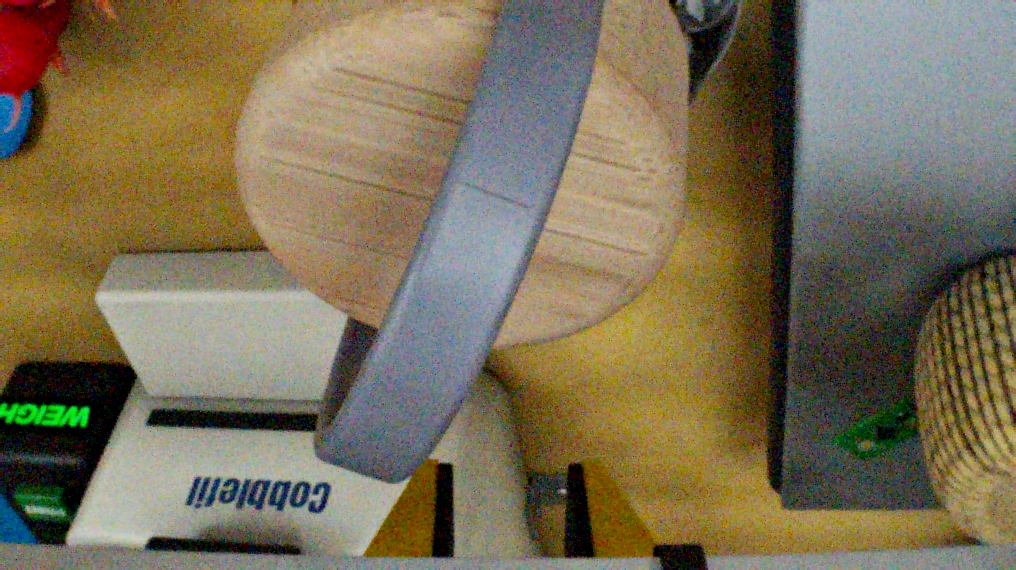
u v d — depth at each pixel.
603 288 0.125
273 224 0.125
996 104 0.294
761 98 0.363
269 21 0.369
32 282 0.484
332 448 0.106
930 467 0.315
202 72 0.388
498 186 0.092
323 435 0.111
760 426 0.481
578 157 0.112
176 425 0.470
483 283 0.093
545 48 0.097
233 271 0.437
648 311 0.441
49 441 0.483
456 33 0.105
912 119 0.302
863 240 0.336
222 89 0.393
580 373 0.473
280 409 0.470
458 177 0.092
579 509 0.148
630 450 0.505
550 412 0.494
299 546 0.419
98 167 0.428
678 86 0.122
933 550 0.102
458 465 0.438
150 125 0.409
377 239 0.124
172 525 0.433
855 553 0.102
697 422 0.485
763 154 0.379
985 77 0.288
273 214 0.124
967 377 0.302
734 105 0.367
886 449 0.401
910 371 0.373
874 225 0.331
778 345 0.389
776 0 0.298
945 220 0.325
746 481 0.510
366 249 0.126
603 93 0.108
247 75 0.387
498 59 0.095
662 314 0.441
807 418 0.398
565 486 0.529
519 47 0.096
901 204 0.324
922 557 0.101
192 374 0.466
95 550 0.102
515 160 0.093
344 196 0.120
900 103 0.299
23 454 0.480
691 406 0.478
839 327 0.363
